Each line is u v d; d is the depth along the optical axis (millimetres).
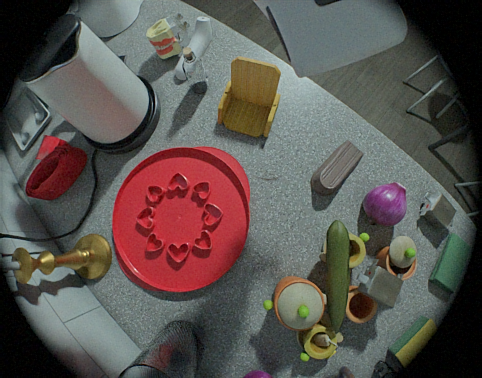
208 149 414
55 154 390
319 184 364
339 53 100
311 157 398
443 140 1128
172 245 387
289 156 402
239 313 359
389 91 1364
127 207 406
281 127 414
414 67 1385
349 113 408
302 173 394
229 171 403
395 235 361
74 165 406
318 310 281
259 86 381
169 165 415
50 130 460
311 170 394
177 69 434
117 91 324
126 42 487
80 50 237
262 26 1536
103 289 384
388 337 329
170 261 382
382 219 328
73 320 300
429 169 1249
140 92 381
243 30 1541
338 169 371
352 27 92
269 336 348
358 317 311
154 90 426
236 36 462
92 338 300
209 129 425
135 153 428
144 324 367
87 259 366
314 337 324
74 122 329
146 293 377
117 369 286
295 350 341
